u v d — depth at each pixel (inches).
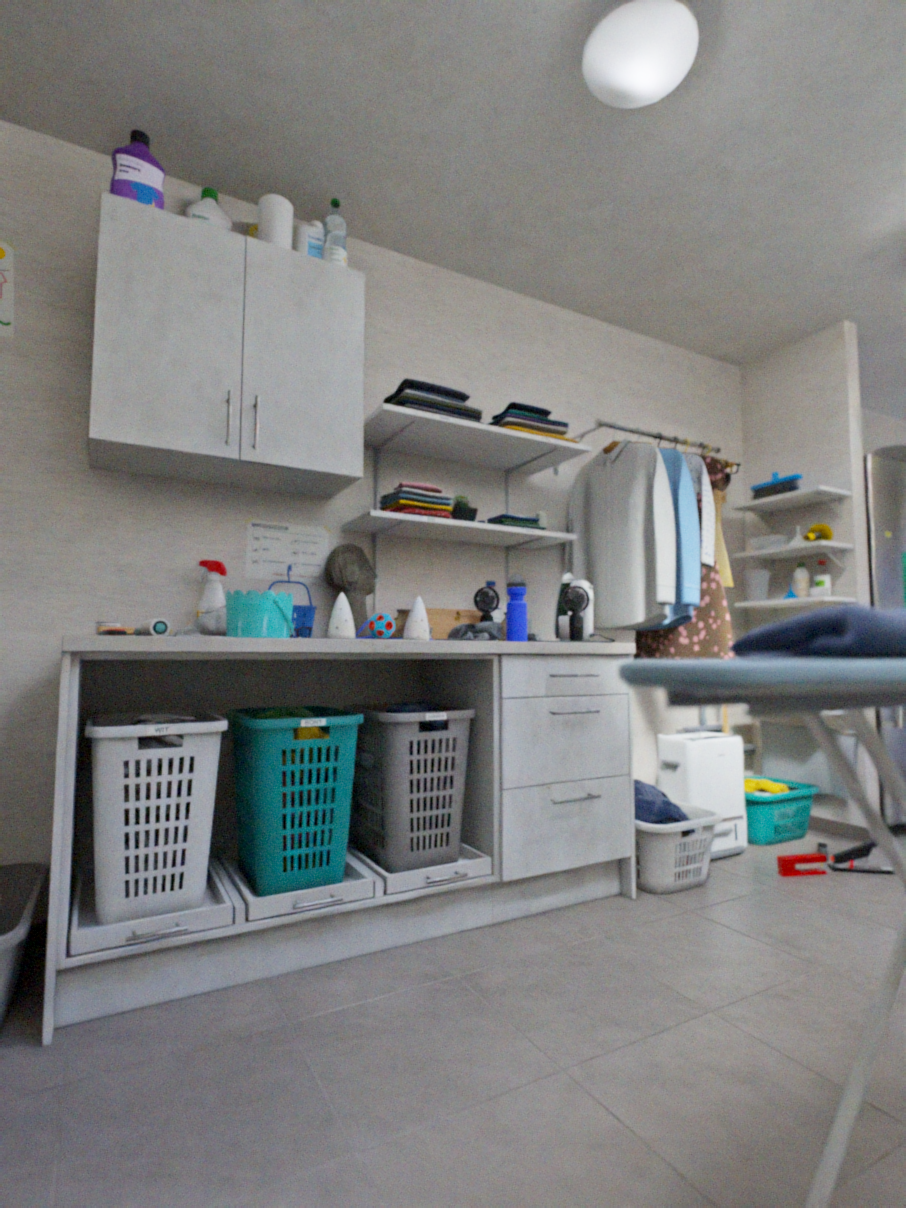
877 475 125.55
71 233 81.57
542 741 84.15
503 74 72.38
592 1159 43.51
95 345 70.36
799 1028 58.87
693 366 138.00
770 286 113.80
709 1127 46.49
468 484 108.12
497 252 104.35
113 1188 41.07
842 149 83.00
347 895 71.03
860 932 79.35
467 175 87.62
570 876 87.81
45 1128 46.26
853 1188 41.18
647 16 63.56
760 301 118.62
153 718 69.13
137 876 63.79
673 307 120.72
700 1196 40.55
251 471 82.12
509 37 68.05
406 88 74.19
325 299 83.86
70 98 75.61
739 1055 54.87
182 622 84.89
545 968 70.06
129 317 72.22
